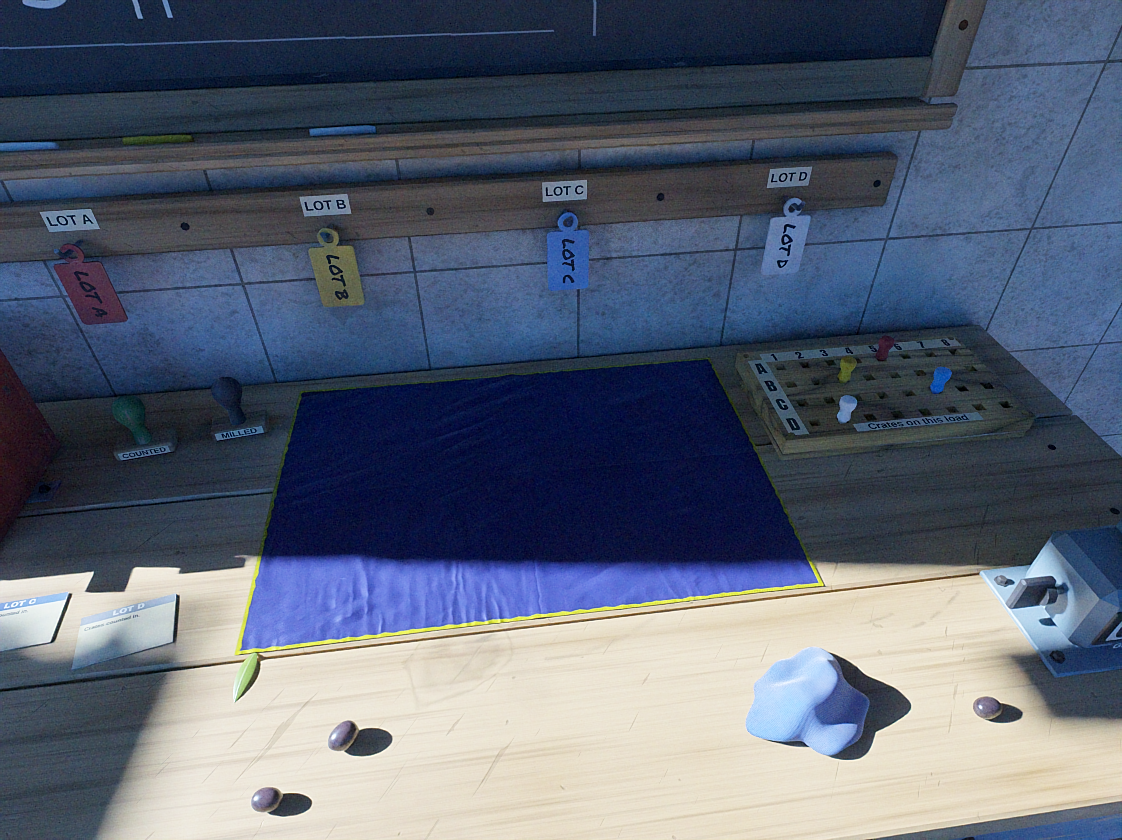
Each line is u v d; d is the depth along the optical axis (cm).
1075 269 98.0
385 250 83.0
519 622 64.0
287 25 65.2
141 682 59.8
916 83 75.5
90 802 52.5
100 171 64.3
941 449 81.1
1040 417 85.8
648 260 88.4
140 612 64.9
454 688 59.1
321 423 85.3
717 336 97.3
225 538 71.8
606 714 57.3
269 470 79.3
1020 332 104.1
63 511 75.2
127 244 76.2
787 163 80.3
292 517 73.7
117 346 86.4
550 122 71.6
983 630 62.9
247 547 70.9
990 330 103.1
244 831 50.9
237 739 56.0
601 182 78.7
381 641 62.8
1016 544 70.4
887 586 66.8
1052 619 62.0
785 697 54.9
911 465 79.1
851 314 97.9
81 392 89.9
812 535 71.5
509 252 85.2
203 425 85.4
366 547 70.6
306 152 65.8
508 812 51.7
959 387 85.3
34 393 89.1
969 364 88.2
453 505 74.8
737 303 94.3
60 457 81.3
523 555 69.6
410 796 52.6
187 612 65.1
